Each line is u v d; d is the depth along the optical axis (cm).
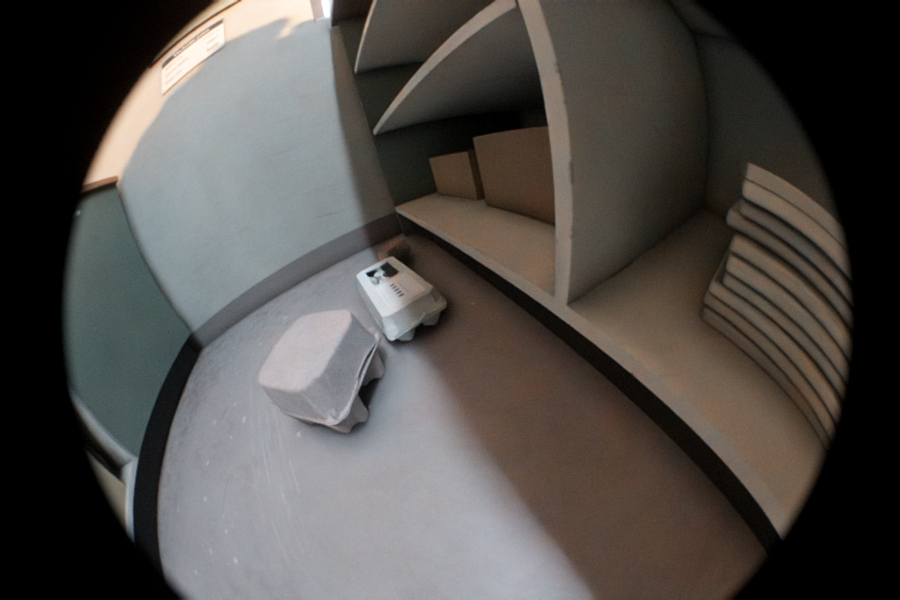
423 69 19.4
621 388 23.3
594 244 17.7
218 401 36.6
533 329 35.0
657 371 12.9
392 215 80.7
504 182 39.5
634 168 15.2
